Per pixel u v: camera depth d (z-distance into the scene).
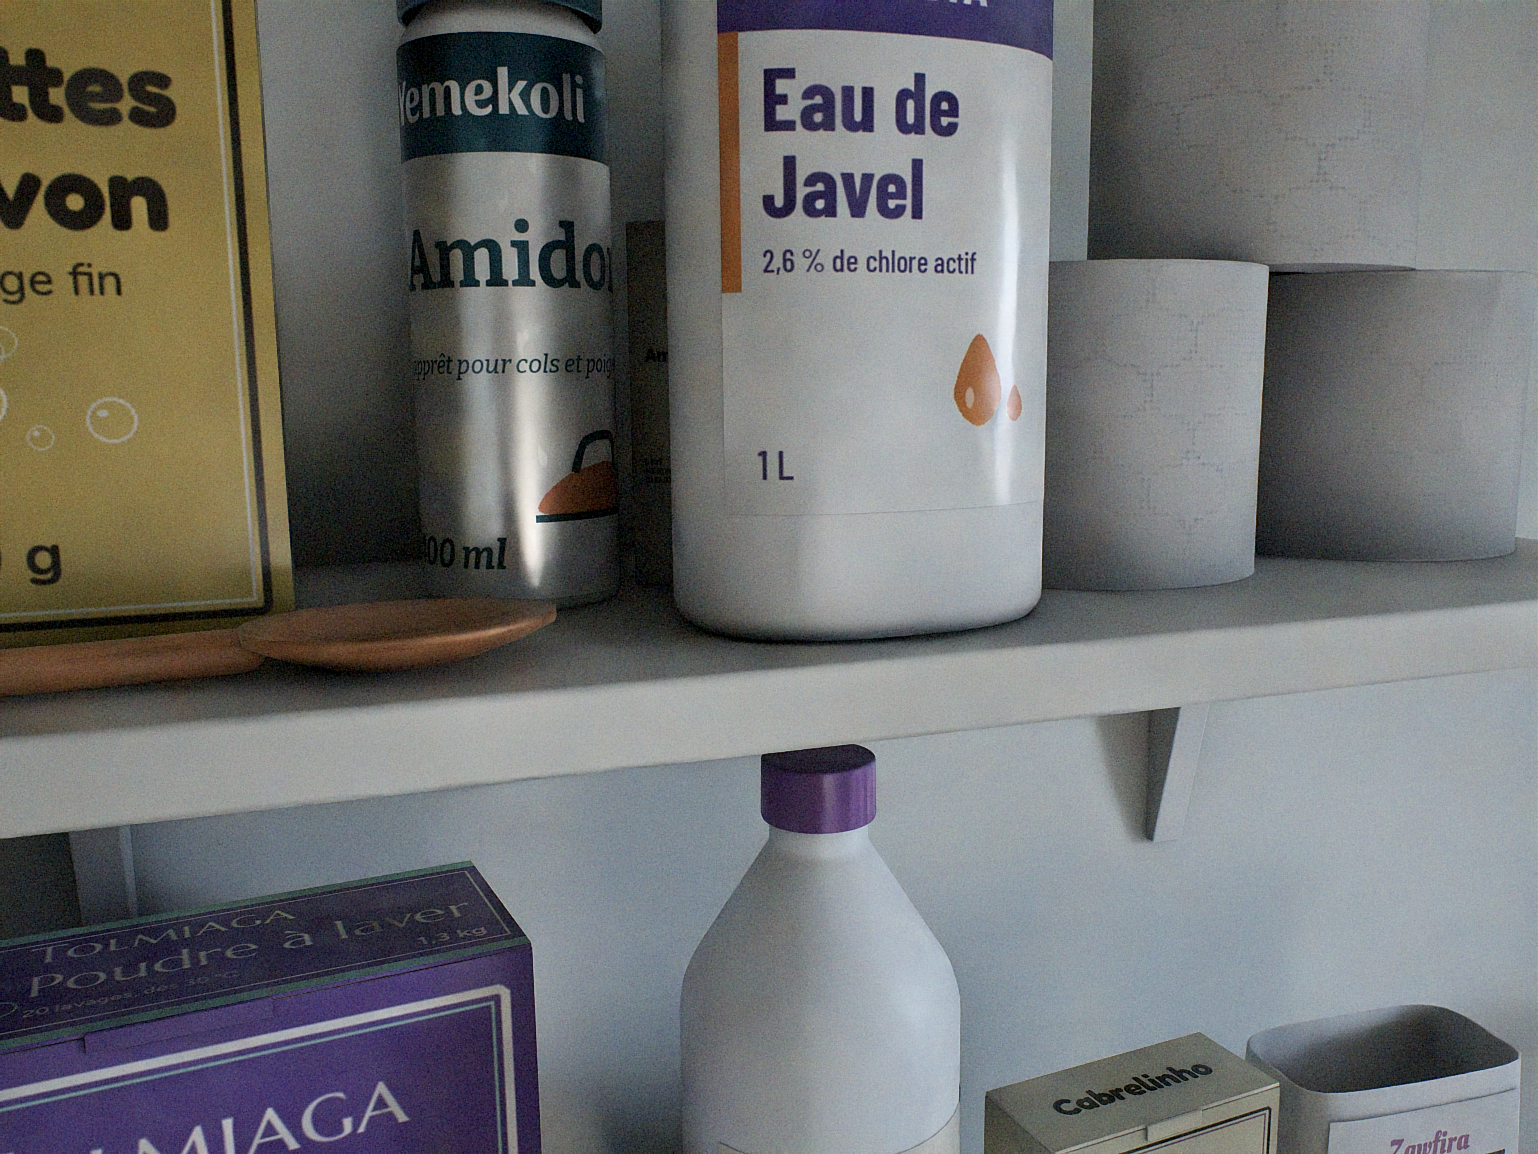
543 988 0.523
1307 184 0.403
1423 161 0.609
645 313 0.401
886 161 0.306
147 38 0.304
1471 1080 0.484
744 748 0.298
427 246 0.360
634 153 0.487
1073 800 0.595
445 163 0.352
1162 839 0.607
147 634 0.322
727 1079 0.363
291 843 0.481
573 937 0.524
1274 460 0.464
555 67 0.353
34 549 0.311
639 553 0.414
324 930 0.396
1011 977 0.598
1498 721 0.677
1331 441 0.450
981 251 0.319
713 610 0.327
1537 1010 0.719
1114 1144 0.425
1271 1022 0.655
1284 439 0.460
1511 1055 0.503
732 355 0.313
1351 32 0.397
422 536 0.383
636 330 0.403
